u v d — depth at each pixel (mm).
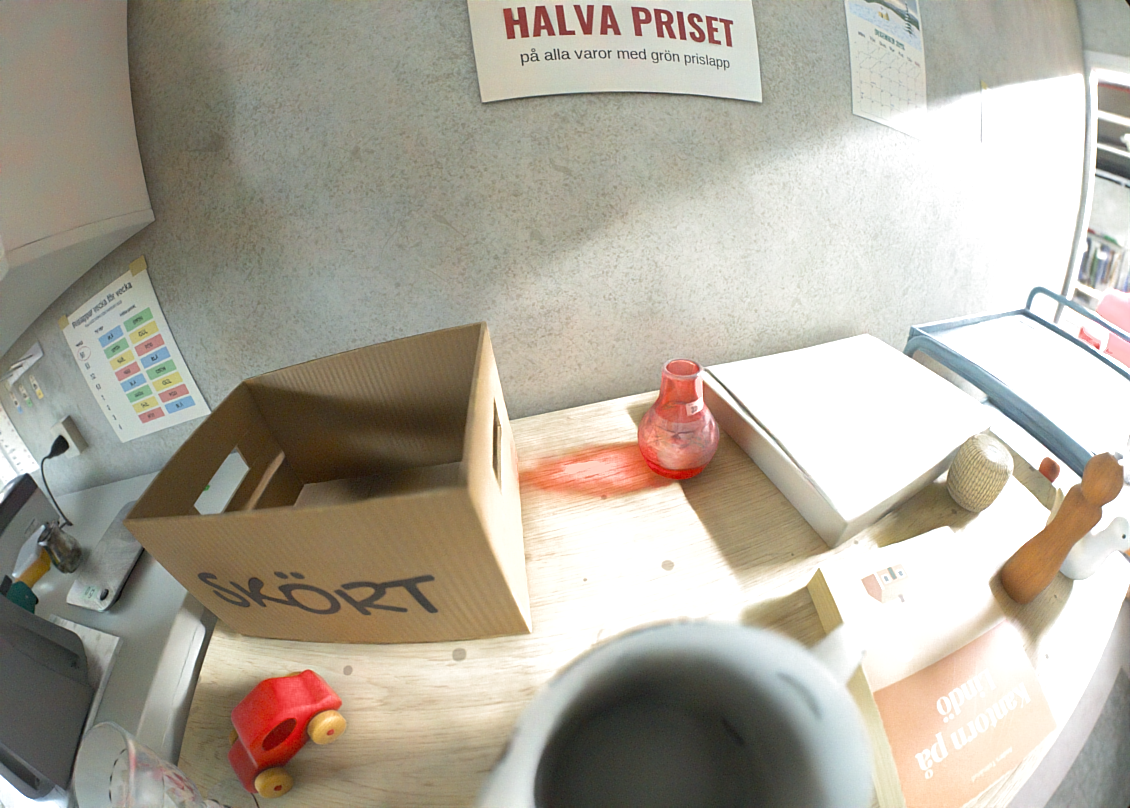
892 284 554
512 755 76
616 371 547
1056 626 122
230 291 367
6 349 212
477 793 170
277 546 190
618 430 494
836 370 468
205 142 260
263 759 144
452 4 256
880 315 589
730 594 283
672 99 355
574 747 189
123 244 275
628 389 567
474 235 411
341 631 256
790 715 94
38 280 147
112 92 142
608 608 292
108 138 165
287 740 165
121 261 284
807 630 238
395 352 379
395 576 215
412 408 418
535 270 448
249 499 338
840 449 341
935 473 305
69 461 387
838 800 52
